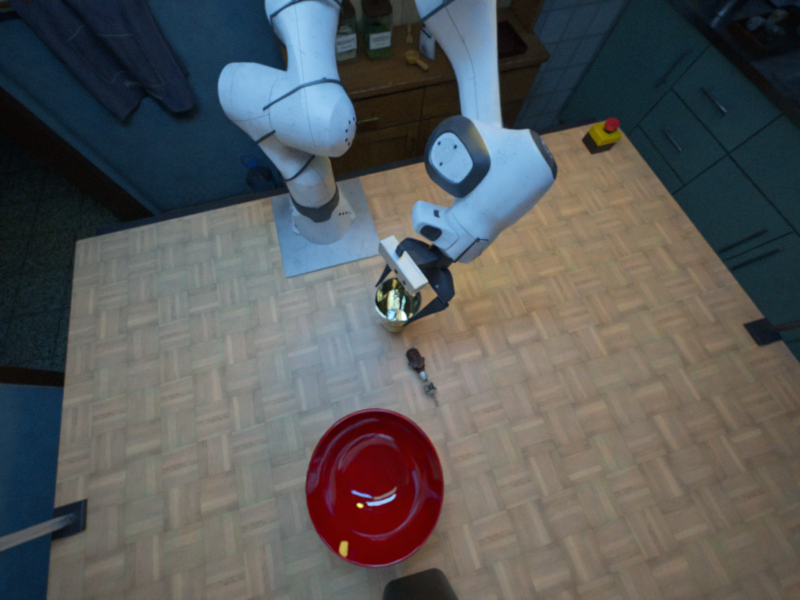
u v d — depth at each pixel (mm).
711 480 615
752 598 549
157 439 647
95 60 1125
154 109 1387
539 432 648
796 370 691
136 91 1293
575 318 737
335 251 794
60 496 611
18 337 1663
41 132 1224
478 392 678
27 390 945
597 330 726
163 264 795
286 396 677
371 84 1192
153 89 1221
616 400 670
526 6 1273
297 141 490
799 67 1119
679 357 703
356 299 758
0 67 1120
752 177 1221
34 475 907
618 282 770
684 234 819
